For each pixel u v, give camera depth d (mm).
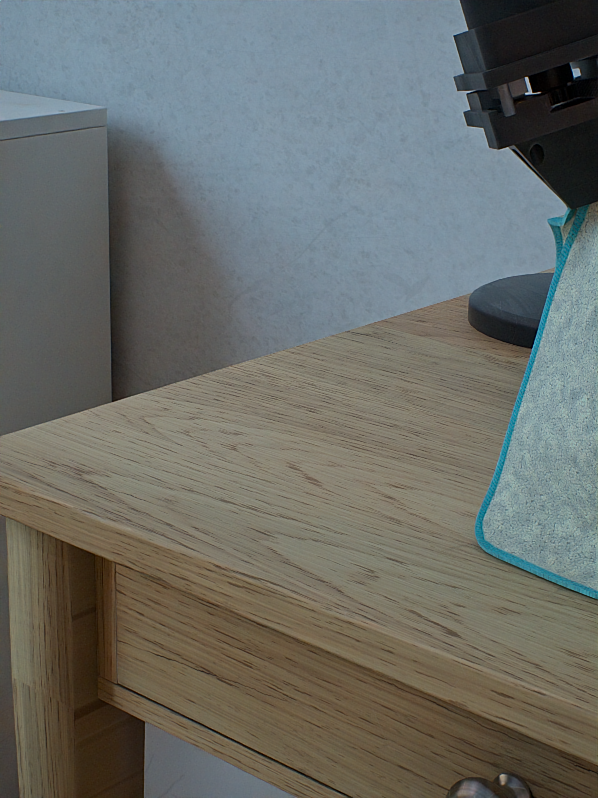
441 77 1332
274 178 1480
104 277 1611
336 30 1394
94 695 869
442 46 1324
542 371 732
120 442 869
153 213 1598
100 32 1590
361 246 1430
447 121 1338
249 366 1004
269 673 771
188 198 1561
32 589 860
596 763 605
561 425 715
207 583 729
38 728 886
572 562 716
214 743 813
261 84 1465
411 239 1391
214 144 1521
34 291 1546
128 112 1590
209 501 791
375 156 1396
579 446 705
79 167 1554
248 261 1526
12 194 1500
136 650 835
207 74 1507
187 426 896
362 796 748
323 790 767
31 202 1519
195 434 883
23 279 1533
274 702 774
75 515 782
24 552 858
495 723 684
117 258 1649
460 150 1336
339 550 738
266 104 1467
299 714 764
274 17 1437
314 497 799
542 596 695
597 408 694
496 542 738
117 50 1580
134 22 1556
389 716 724
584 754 607
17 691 891
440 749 708
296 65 1433
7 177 1491
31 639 871
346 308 1458
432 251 1378
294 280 1492
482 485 819
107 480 815
